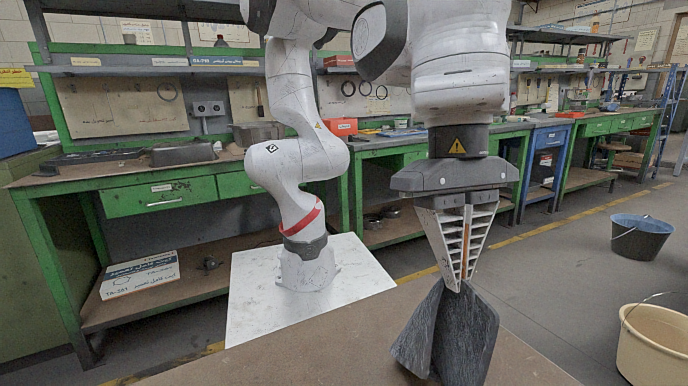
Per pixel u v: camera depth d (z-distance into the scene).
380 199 2.624
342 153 0.709
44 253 1.156
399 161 1.872
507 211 2.892
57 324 1.358
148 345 1.462
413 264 2.063
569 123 2.503
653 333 1.243
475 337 0.280
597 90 3.644
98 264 1.810
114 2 1.551
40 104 3.256
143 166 1.300
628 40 4.649
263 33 0.610
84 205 1.638
